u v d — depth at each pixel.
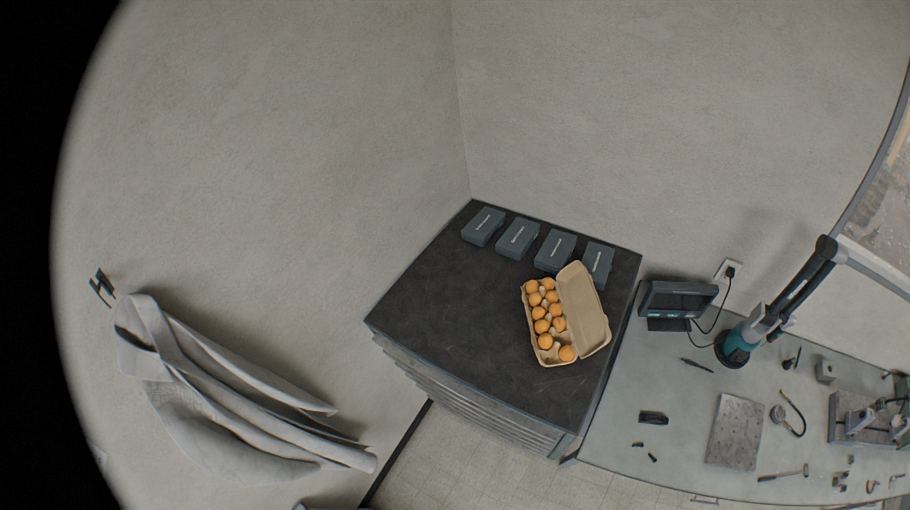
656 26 0.595
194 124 0.265
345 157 0.676
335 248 0.744
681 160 0.829
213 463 0.268
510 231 1.132
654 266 1.166
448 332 0.893
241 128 0.376
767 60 0.509
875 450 0.527
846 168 0.543
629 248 1.163
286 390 0.529
